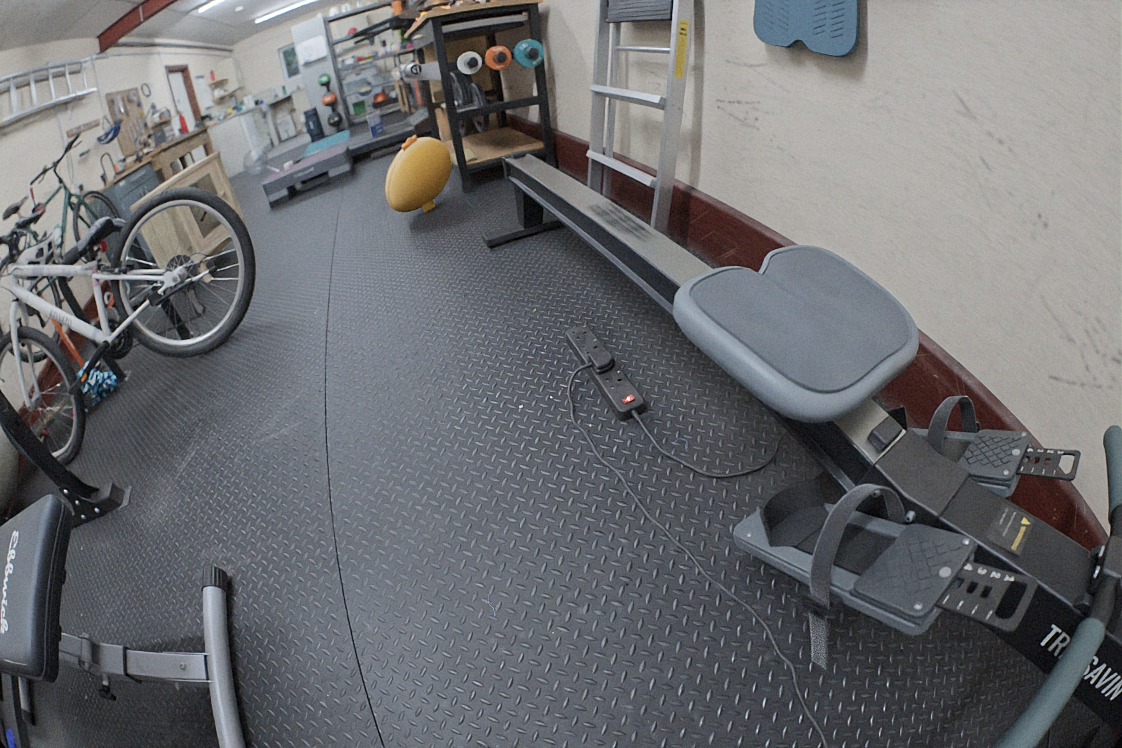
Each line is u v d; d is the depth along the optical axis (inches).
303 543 25.26
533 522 26.22
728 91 33.83
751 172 36.49
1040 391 15.64
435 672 19.17
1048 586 6.17
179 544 24.12
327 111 176.96
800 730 14.47
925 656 15.07
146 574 21.31
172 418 35.74
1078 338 11.91
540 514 26.61
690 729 15.92
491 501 27.55
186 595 20.80
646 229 30.92
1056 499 13.80
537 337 39.56
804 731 14.35
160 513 26.23
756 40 27.44
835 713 14.59
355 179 93.50
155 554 22.97
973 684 12.07
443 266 51.54
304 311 48.13
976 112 13.96
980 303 19.36
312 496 28.26
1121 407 8.65
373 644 20.24
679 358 35.95
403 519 26.77
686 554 23.62
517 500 27.49
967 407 15.86
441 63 54.34
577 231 37.04
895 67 17.81
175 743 11.13
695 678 18.05
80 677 10.37
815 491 17.69
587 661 19.50
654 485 27.42
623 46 41.13
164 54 93.95
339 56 232.39
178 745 11.13
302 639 19.97
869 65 19.62
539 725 16.89
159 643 17.03
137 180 74.77
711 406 31.82
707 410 31.57
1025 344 16.36
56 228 38.60
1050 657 4.98
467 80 69.23
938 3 11.59
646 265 28.90
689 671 18.40
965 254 19.39
